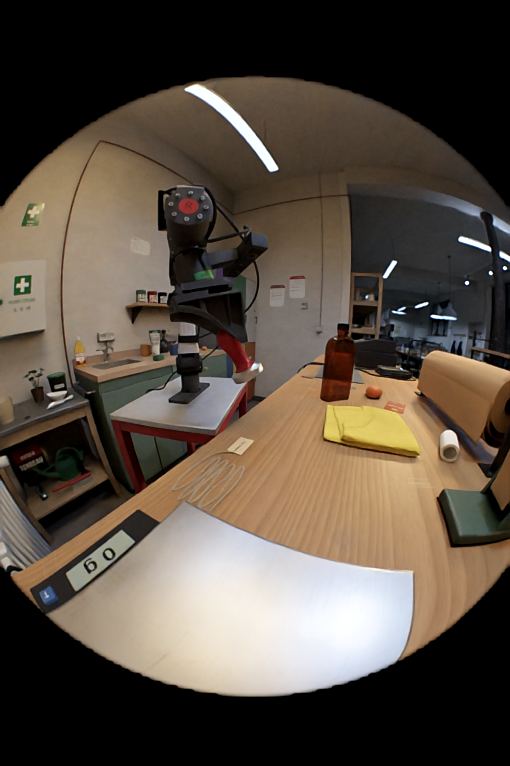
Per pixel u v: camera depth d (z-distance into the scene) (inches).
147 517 5.64
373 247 138.57
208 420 17.53
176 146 42.11
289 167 61.17
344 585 3.14
